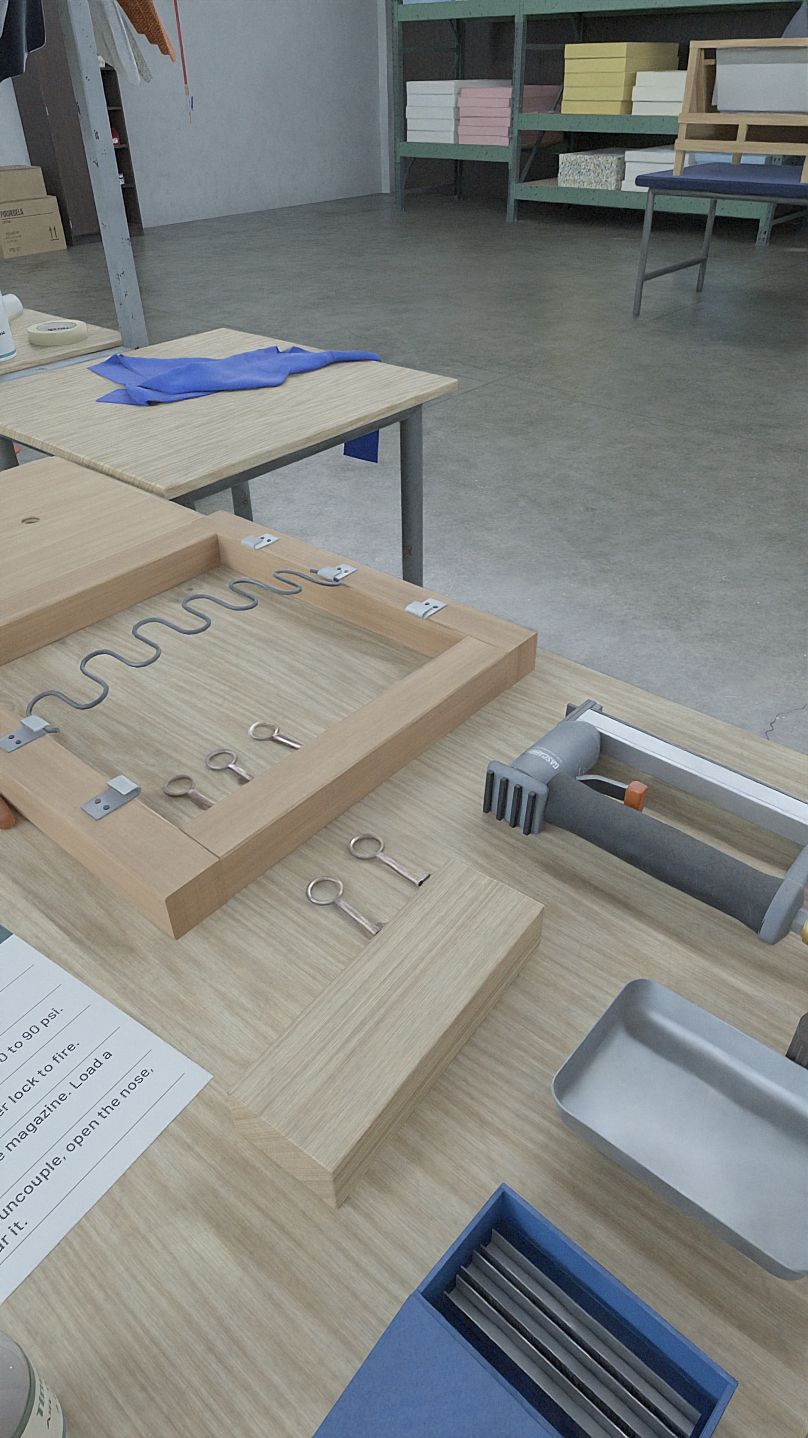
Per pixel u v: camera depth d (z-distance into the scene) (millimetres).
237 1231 424
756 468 3347
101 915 584
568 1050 500
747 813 634
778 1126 461
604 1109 470
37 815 637
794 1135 457
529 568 2712
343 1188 428
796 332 5000
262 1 8728
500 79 9428
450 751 718
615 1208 430
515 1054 498
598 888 597
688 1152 451
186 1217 430
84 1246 420
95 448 1307
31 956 557
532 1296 389
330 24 9399
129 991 536
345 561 908
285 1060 455
